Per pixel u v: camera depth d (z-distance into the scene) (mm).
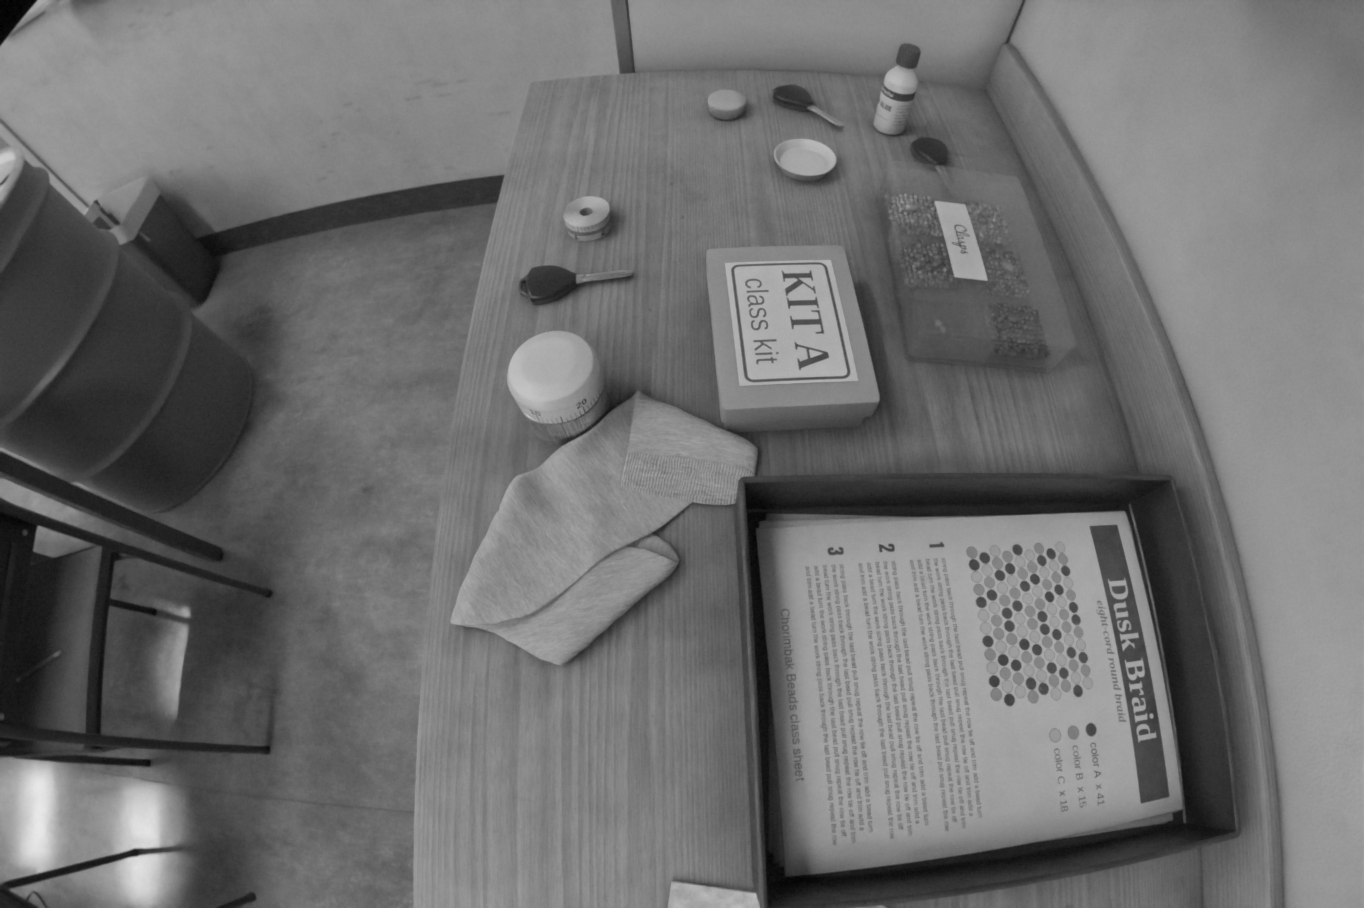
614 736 331
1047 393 395
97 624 782
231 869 1079
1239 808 275
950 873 288
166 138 1128
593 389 340
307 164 1354
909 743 316
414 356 1445
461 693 338
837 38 484
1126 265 361
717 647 345
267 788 1135
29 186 654
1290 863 241
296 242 1602
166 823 1101
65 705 726
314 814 1122
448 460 382
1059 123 411
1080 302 422
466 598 340
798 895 276
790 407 349
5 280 650
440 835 314
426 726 332
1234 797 267
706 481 370
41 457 946
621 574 343
